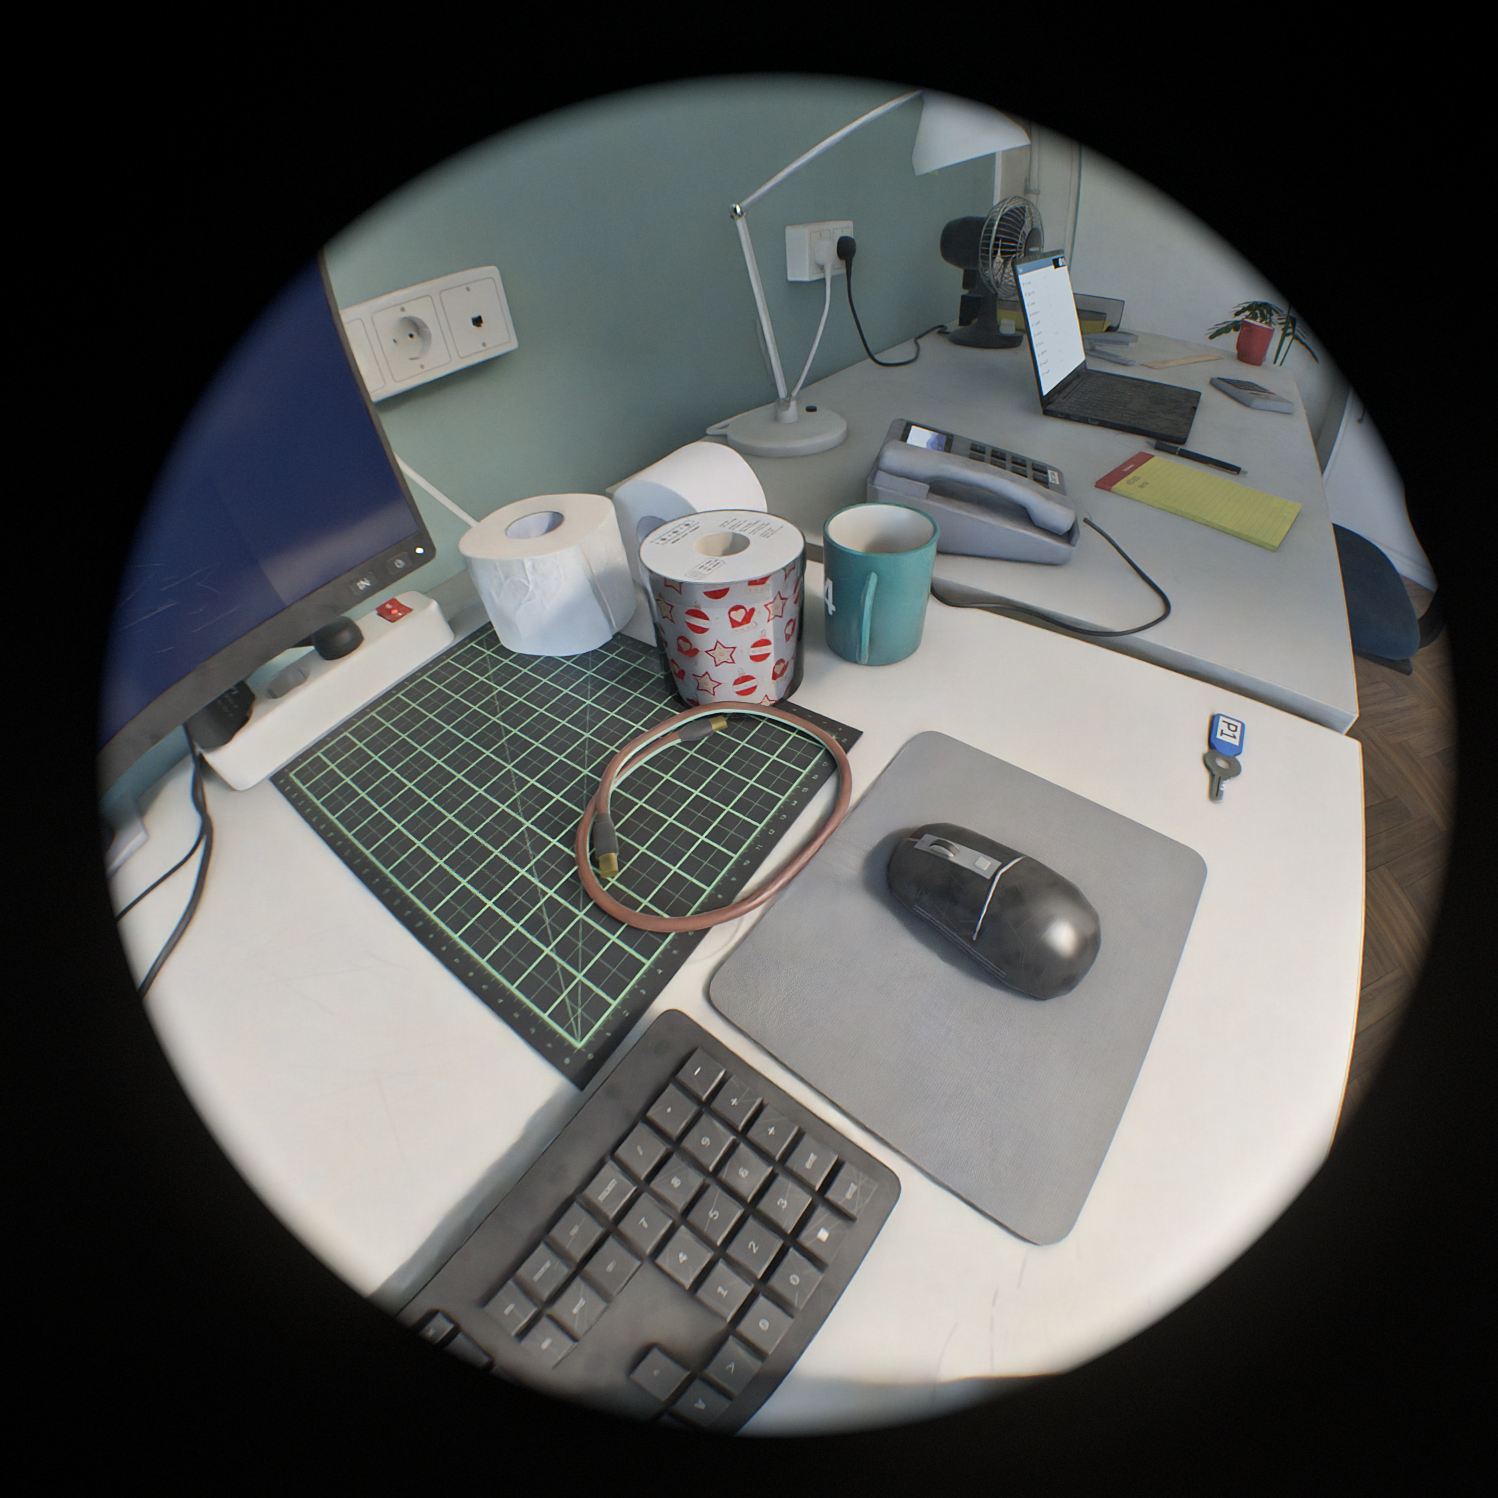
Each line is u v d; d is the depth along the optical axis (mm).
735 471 492
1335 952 276
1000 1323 191
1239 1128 228
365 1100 259
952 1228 217
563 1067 267
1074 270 2176
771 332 724
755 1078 248
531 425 649
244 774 398
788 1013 279
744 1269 202
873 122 874
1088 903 278
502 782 392
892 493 533
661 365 766
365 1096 260
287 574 256
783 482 702
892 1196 218
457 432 581
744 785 378
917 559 391
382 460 273
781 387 758
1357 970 267
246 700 403
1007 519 534
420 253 466
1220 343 2039
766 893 319
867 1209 216
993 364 1050
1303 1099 230
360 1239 215
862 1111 247
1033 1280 201
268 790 404
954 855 298
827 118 787
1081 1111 239
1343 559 990
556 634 467
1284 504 615
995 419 829
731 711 403
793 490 684
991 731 402
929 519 416
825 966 294
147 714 220
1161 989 272
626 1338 185
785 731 409
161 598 210
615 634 500
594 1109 239
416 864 350
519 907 326
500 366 588
